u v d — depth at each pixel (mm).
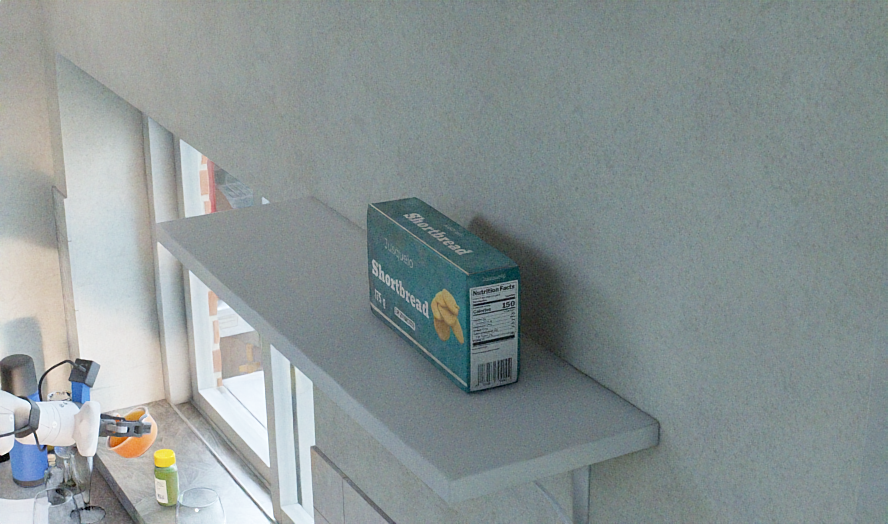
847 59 970
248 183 2012
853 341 1016
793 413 1087
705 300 1160
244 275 1569
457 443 1213
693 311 1176
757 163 1074
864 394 1015
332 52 1694
